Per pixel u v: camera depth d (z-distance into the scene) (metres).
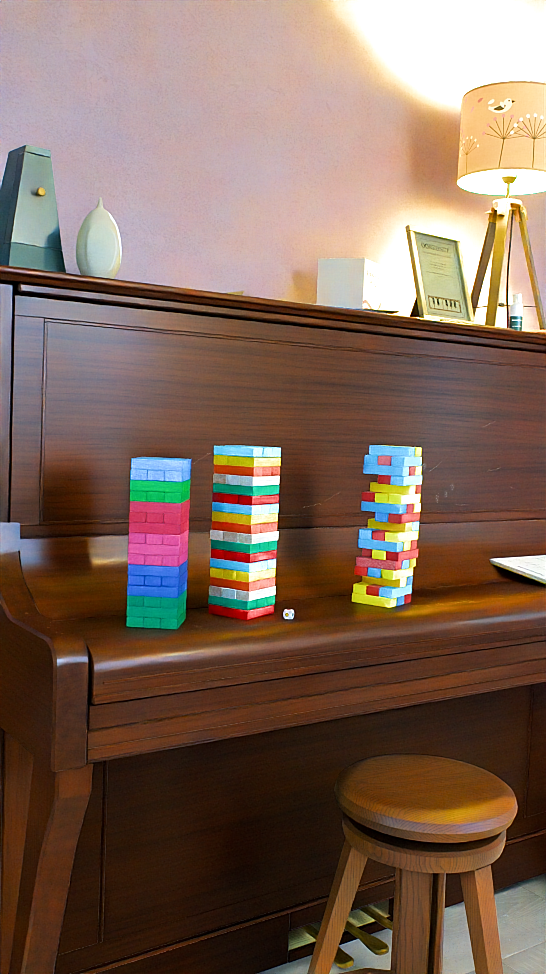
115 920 1.652
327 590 1.744
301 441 1.790
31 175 1.607
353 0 2.240
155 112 1.983
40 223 1.622
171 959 1.715
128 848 1.654
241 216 2.119
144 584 1.399
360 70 2.268
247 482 1.474
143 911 1.682
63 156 1.881
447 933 2.124
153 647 1.332
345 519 1.863
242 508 1.481
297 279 2.218
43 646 1.274
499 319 2.601
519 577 2.019
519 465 2.131
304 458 1.797
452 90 2.436
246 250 2.134
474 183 2.379
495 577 1.988
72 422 1.533
